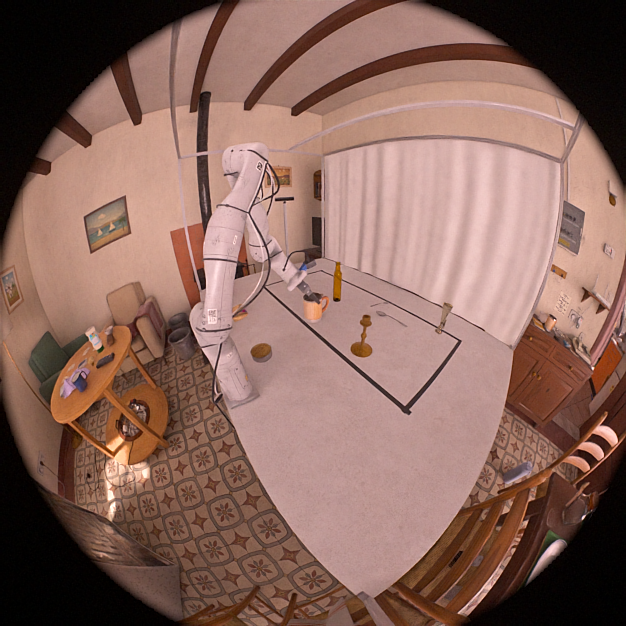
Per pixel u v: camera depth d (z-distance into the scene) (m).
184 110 0.766
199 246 1.806
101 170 0.513
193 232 1.681
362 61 0.507
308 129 1.763
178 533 0.377
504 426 0.907
